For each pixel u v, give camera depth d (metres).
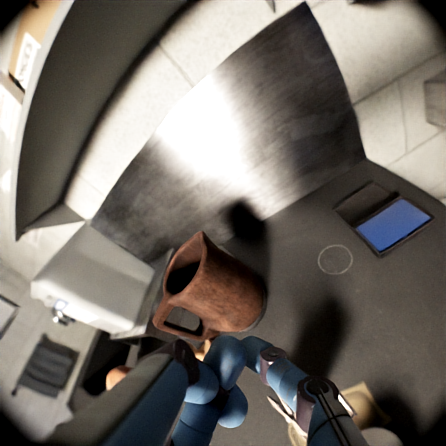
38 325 0.818
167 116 0.300
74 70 0.152
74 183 0.406
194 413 0.053
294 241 0.343
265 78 0.255
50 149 0.234
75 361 0.893
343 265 0.241
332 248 0.273
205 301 0.207
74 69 0.151
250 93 0.273
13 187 0.204
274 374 0.068
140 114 0.306
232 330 0.244
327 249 0.279
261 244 0.406
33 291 0.891
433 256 0.152
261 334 0.258
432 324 0.116
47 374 0.668
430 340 0.109
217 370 0.063
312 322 0.219
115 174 0.393
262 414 0.170
